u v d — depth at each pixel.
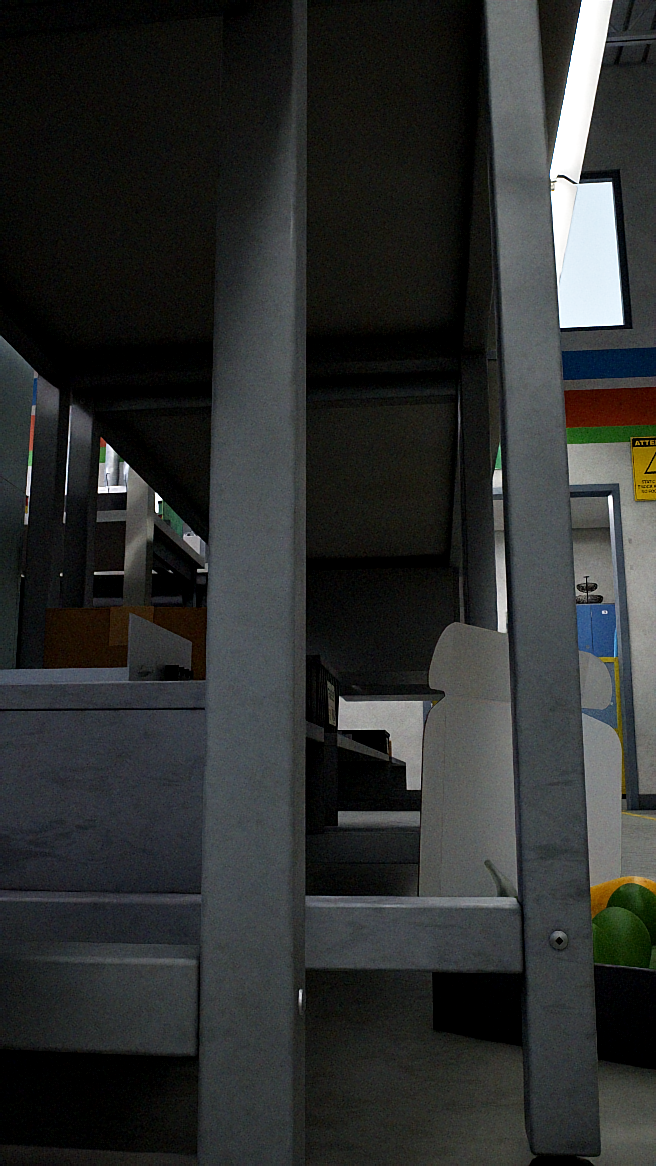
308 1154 0.585
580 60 3.380
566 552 0.594
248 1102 0.379
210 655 0.417
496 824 0.997
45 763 0.645
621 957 0.851
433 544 2.654
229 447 0.435
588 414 6.625
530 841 0.563
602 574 9.536
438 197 1.053
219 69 0.856
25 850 0.635
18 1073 0.744
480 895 0.964
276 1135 0.376
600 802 1.172
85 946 0.423
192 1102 0.680
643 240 6.832
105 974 0.397
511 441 0.611
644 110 7.034
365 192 1.044
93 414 1.571
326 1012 0.945
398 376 1.524
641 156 6.963
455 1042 0.835
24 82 0.869
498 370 0.649
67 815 0.636
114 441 1.726
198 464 1.965
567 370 6.704
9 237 1.126
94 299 1.278
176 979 0.394
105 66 0.851
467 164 0.994
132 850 0.627
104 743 0.643
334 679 1.968
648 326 6.702
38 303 1.287
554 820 0.563
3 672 0.761
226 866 0.398
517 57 0.666
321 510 2.310
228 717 0.411
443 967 0.556
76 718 0.649
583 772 0.568
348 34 0.815
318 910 0.571
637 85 7.081
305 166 0.495
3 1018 0.398
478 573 1.305
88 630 1.045
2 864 0.635
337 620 2.775
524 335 0.624
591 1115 0.530
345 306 1.302
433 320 1.343
